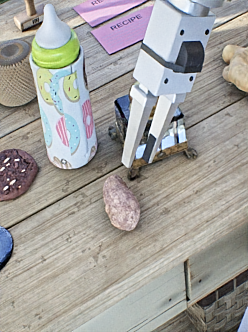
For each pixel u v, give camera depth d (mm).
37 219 982
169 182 998
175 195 980
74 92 970
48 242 951
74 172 1038
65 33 948
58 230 963
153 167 1023
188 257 937
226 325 1507
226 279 1072
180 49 840
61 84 957
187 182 994
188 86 890
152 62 851
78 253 931
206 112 1091
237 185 978
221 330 1507
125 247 928
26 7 1306
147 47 852
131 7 1314
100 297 882
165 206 968
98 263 915
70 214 981
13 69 1113
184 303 1045
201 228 934
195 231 931
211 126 1067
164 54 836
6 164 1049
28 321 867
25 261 933
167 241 926
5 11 1366
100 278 898
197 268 1017
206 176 997
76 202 995
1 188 1019
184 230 935
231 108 1089
